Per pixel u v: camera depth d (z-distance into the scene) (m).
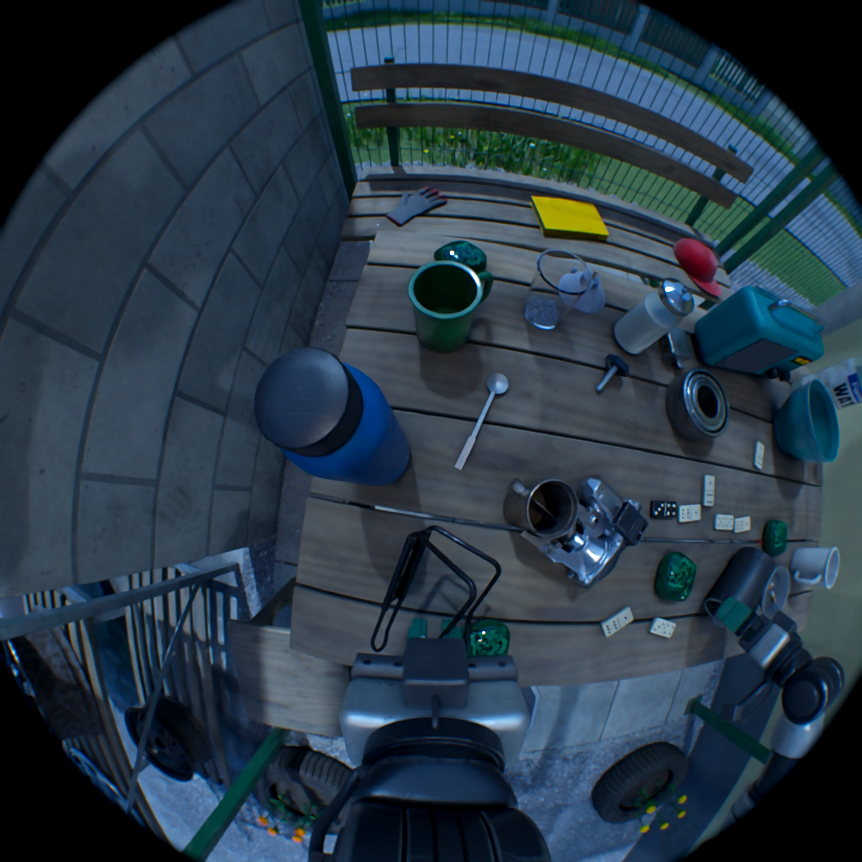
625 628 0.339
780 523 0.332
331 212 1.112
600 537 0.331
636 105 0.491
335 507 0.367
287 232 0.838
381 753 0.093
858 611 0.339
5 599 0.330
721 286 0.799
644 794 0.694
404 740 0.093
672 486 0.372
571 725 0.924
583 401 0.392
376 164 1.419
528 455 0.379
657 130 0.544
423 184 0.834
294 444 0.136
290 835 0.731
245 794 0.444
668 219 0.850
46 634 0.279
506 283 0.424
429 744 0.092
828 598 0.504
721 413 0.347
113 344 0.343
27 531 0.185
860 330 0.435
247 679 0.564
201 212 0.455
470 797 0.072
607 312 0.420
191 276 0.496
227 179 0.486
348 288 1.243
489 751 0.093
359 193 0.826
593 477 0.331
